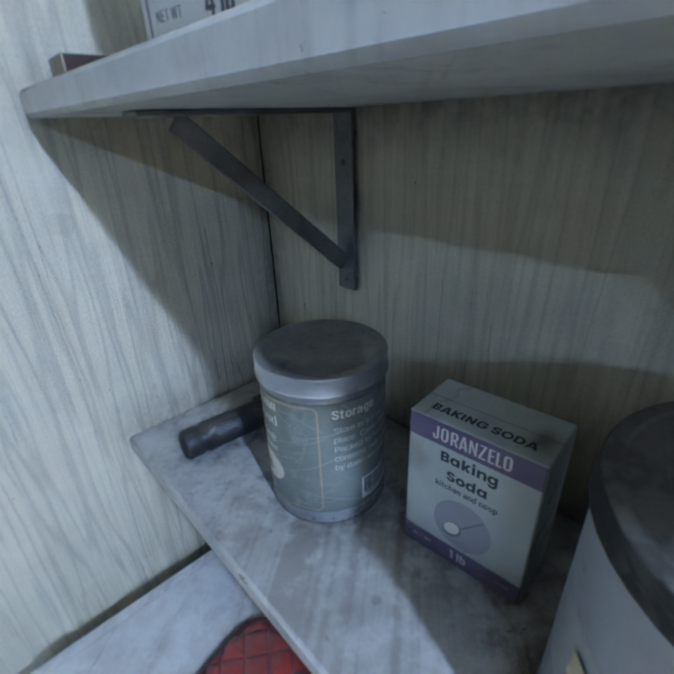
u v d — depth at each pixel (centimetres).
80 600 51.3
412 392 44.5
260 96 19.3
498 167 30.5
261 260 53.9
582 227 27.9
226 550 33.8
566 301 30.1
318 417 30.9
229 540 34.6
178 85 15.7
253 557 33.1
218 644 45.8
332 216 44.4
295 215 38.0
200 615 48.6
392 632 27.9
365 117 37.3
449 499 29.6
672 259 25.0
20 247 37.0
